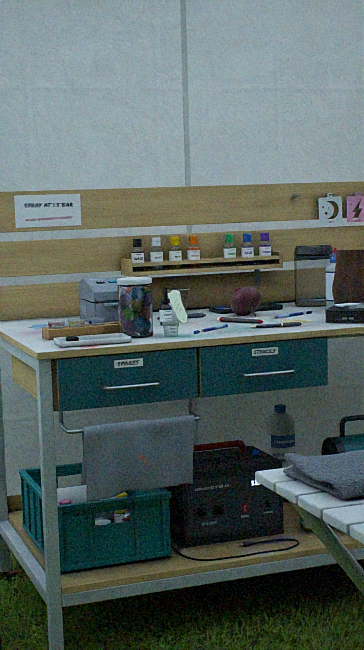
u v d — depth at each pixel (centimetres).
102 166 334.4
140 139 337.7
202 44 341.2
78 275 335.4
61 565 262.7
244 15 344.9
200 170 345.3
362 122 363.0
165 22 336.4
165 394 257.6
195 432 354.3
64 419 338.7
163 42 336.9
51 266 310.5
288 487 136.3
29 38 322.8
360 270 294.1
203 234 325.2
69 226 311.1
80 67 328.9
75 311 314.3
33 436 336.0
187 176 344.1
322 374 271.3
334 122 359.5
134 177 338.4
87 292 295.4
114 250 316.3
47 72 325.6
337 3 355.4
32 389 270.1
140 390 255.4
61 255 311.2
